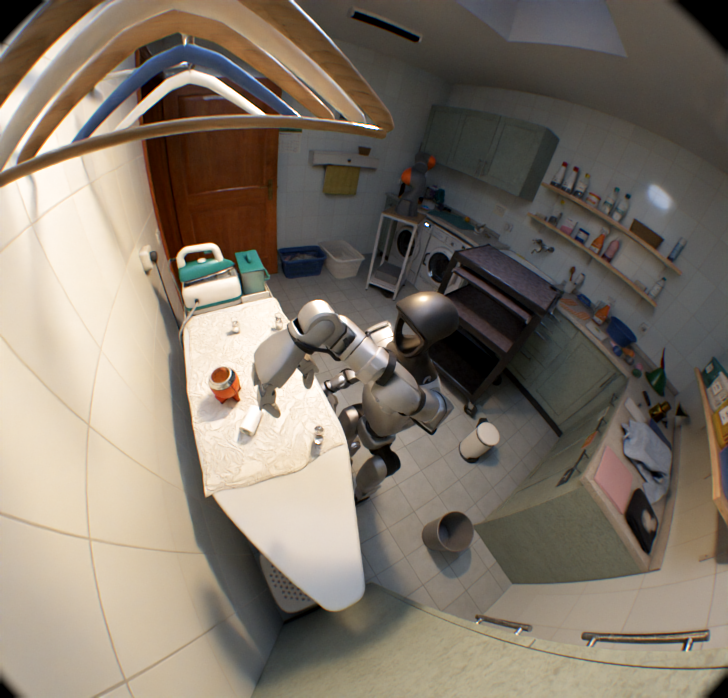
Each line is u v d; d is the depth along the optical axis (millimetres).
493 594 1070
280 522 529
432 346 2119
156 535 377
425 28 895
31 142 85
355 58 1487
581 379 1620
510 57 934
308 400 770
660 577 367
